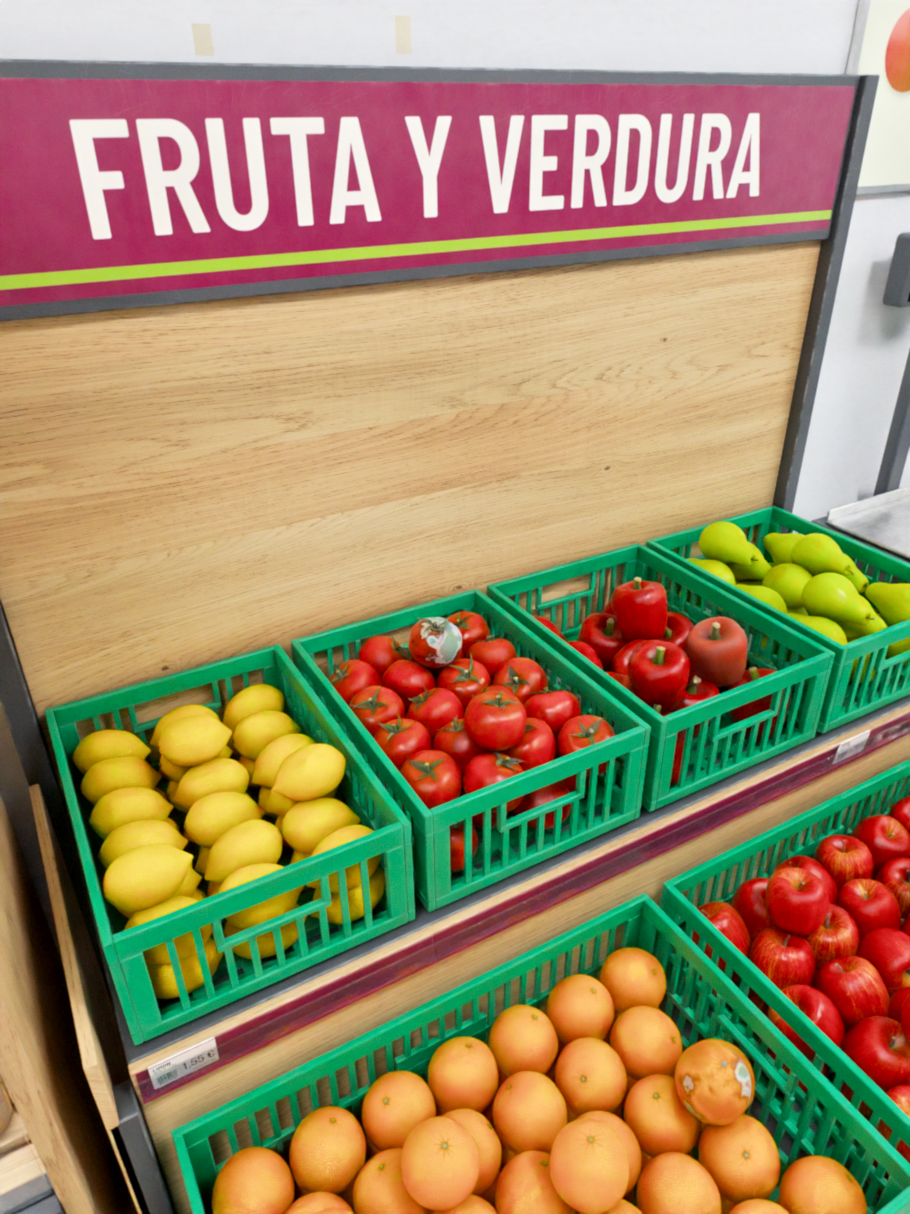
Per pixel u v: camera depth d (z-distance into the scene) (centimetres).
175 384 96.4
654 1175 84.1
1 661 97.7
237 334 97.4
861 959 104.9
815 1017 98.0
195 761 98.9
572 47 105.0
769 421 148.0
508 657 117.9
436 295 107.3
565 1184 79.4
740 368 139.1
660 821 107.6
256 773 102.5
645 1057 95.5
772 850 121.3
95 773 99.0
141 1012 79.7
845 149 128.3
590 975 110.0
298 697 112.8
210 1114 85.3
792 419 149.7
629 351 126.3
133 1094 81.1
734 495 151.9
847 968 105.4
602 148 108.3
